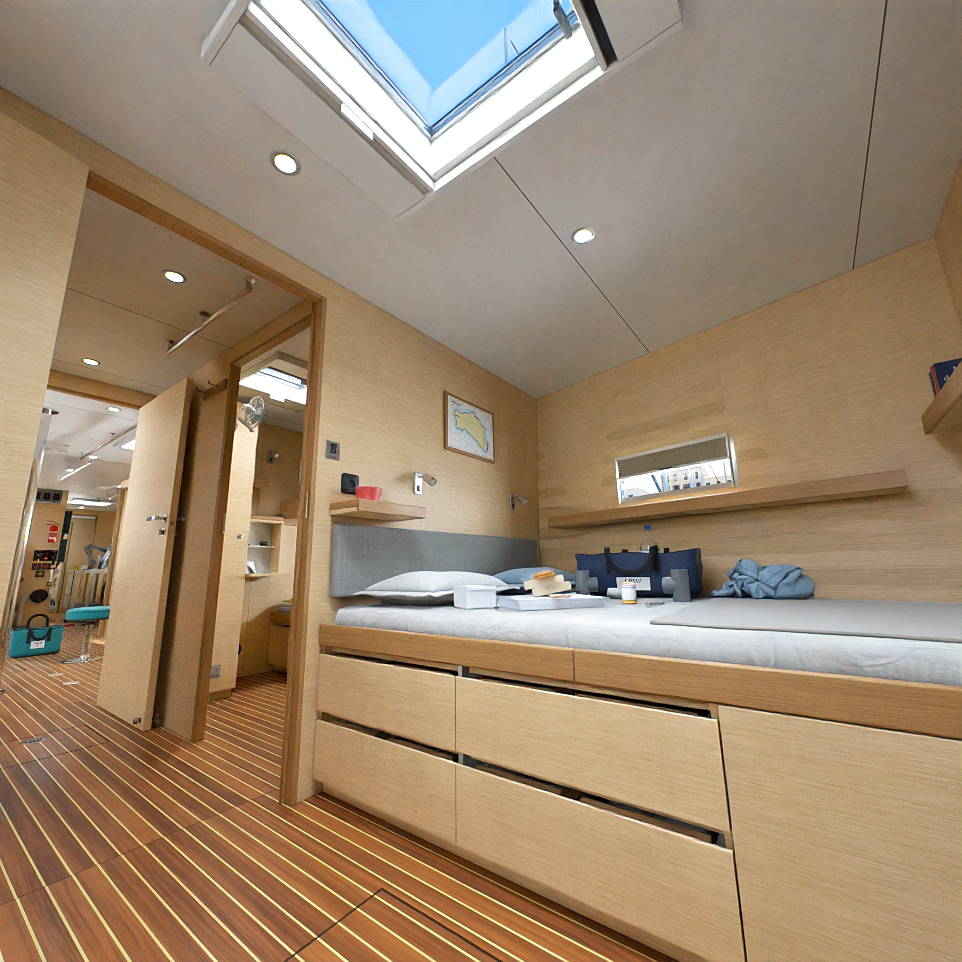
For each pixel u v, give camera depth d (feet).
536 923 3.171
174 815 4.673
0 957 2.966
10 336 3.424
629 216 5.211
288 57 3.422
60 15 3.250
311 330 6.038
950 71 3.725
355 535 5.828
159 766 5.871
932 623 2.930
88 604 22.755
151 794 5.128
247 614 11.165
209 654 7.004
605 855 3.051
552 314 7.202
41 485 20.042
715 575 6.828
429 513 7.215
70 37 3.384
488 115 4.196
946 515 5.022
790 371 6.565
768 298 6.870
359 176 4.435
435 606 5.201
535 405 10.736
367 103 3.949
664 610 4.367
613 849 3.027
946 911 2.111
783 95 3.893
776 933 2.463
